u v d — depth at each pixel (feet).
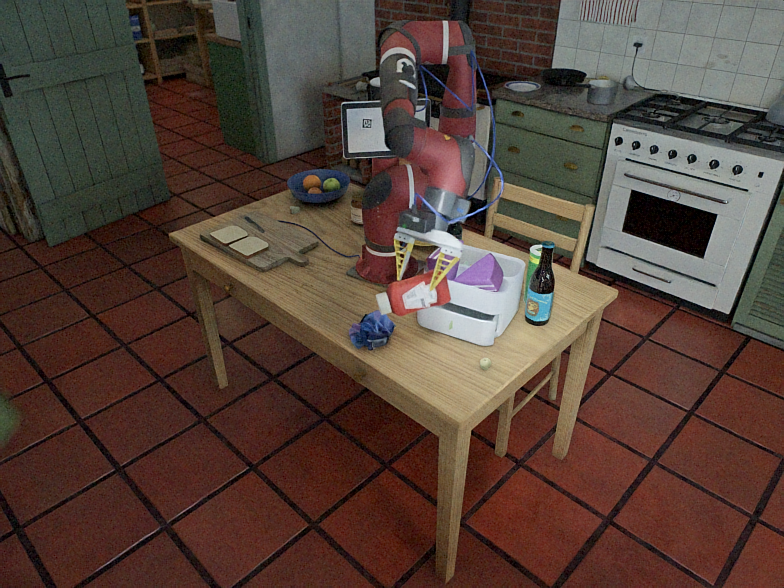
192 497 7.077
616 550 6.454
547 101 10.368
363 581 6.185
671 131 9.168
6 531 6.715
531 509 6.897
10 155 11.561
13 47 10.522
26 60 10.753
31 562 6.396
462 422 4.667
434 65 12.196
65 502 7.048
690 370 8.901
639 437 7.803
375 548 6.499
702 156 8.986
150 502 7.037
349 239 7.171
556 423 8.037
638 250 10.203
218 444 7.766
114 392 8.610
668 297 10.419
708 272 9.504
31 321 10.095
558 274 6.460
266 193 14.446
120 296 10.714
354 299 6.089
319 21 15.516
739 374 8.816
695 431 7.882
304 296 6.144
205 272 7.219
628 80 10.959
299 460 7.532
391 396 5.373
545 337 5.533
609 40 11.165
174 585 6.167
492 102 11.282
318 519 6.824
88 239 12.546
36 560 6.428
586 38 11.452
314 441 7.795
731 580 6.159
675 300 10.349
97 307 10.428
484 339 5.374
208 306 7.884
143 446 7.749
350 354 5.416
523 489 7.132
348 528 6.709
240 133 16.610
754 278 9.185
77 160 12.084
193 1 20.811
